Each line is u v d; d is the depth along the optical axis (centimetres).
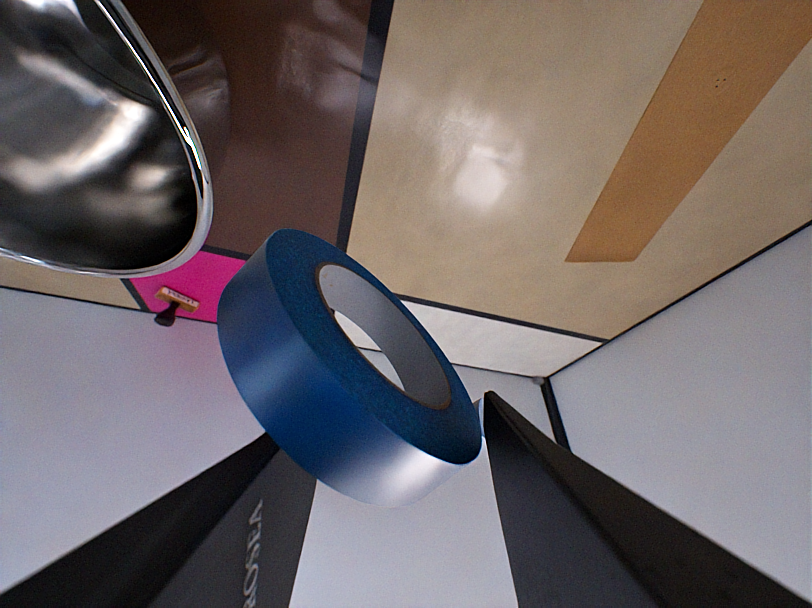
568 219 37.1
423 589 44.0
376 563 44.2
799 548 32.5
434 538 48.2
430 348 12.2
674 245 39.8
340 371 5.6
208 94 16.8
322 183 34.2
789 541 33.2
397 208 36.5
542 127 28.8
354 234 39.9
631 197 34.2
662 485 46.0
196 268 46.2
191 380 51.6
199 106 15.9
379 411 5.7
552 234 39.0
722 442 40.3
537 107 27.5
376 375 6.6
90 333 51.4
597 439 58.1
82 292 52.0
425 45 24.2
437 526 49.4
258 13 23.0
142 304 54.3
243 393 5.8
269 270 6.3
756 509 36.1
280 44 24.4
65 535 37.0
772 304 38.4
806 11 21.8
